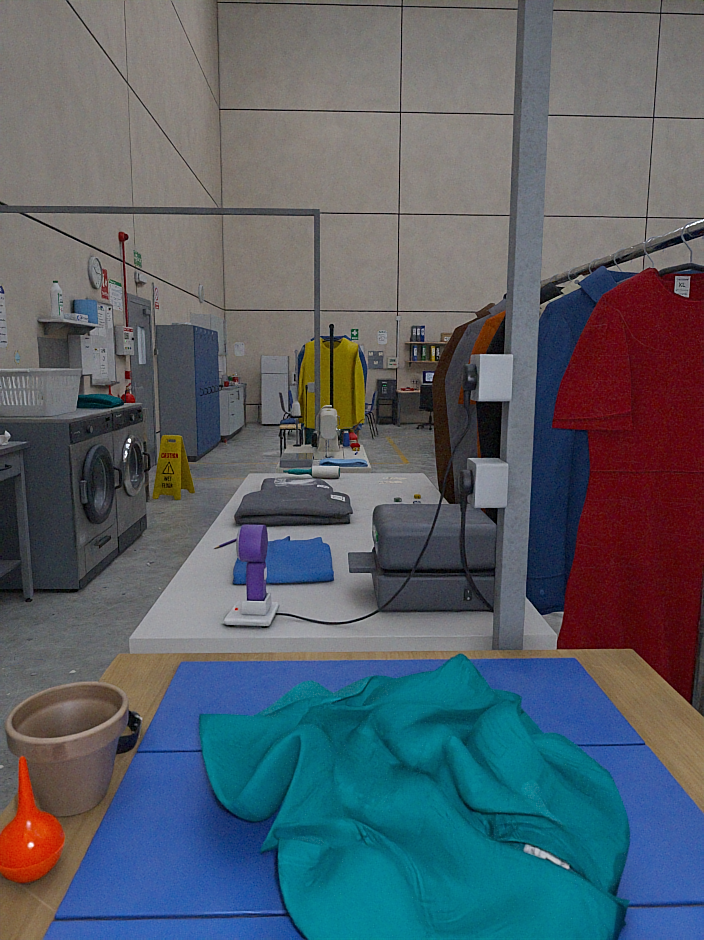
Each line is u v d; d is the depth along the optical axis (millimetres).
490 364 960
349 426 4982
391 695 662
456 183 13878
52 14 5395
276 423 13915
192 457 8901
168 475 6516
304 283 14099
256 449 10206
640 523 1297
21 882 557
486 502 993
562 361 1380
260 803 582
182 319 10162
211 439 9837
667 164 13956
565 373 1270
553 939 469
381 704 659
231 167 13680
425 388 13053
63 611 3587
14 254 4761
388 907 493
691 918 528
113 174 6928
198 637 1076
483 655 1015
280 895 549
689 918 528
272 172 13722
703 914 531
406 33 13383
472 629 1113
